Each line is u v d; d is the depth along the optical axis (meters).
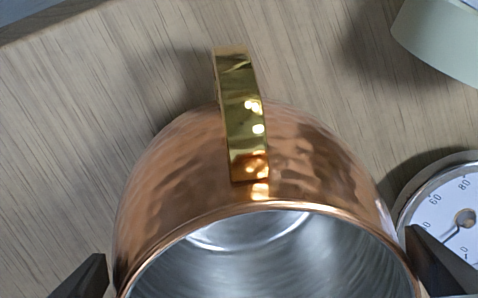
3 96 0.254
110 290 0.305
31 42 0.245
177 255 0.286
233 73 0.196
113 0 0.242
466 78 0.210
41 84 0.253
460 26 0.207
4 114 0.258
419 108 0.275
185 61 0.254
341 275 0.271
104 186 0.278
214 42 0.252
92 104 0.259
